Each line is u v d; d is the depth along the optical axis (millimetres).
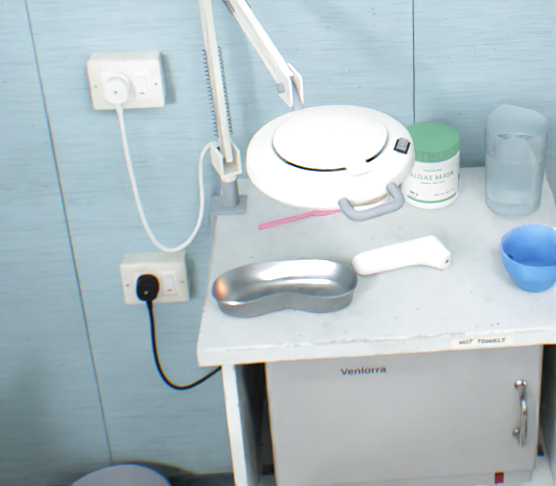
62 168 1832
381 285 1608
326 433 1663
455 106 1853
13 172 1826
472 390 1652
